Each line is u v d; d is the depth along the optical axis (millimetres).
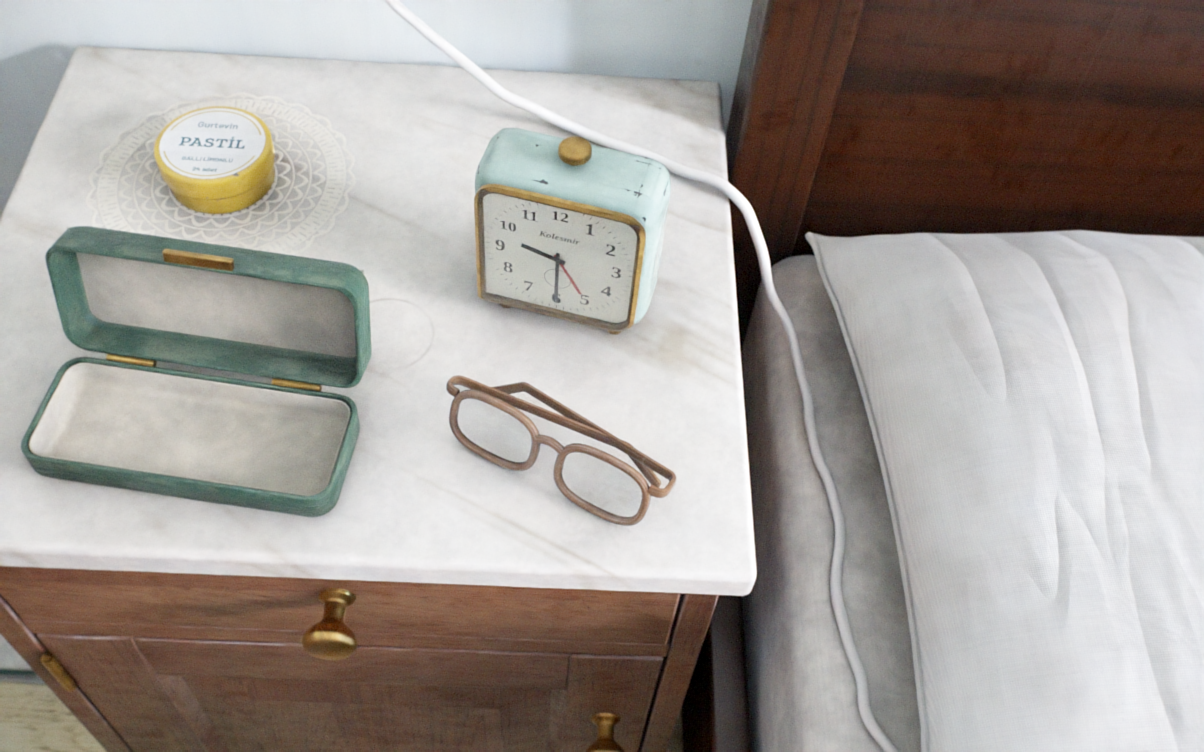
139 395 632
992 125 795
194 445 615
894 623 696
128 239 590
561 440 636
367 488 611
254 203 723
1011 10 718
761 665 802
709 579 595
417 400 646
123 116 767
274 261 586
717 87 820
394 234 719
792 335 784
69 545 582
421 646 719
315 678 765
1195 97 772
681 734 1154
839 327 831
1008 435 649
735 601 848
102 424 620
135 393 632
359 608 672
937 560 631
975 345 687
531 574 592
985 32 732
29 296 673
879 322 724
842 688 672
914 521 654
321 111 781
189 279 610
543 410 613
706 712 817
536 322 684
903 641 690
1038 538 616
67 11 801
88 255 608
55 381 612
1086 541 612
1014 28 729
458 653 726
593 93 808
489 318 684
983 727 577
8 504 593
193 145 708
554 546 597
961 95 774
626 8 792
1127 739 563
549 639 705
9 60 836
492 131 779
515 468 616
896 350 706
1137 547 608
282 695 802
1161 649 578
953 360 685
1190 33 730
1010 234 770
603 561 594
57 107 768
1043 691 577
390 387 650
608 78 818
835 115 790
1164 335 678
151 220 712
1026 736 568
